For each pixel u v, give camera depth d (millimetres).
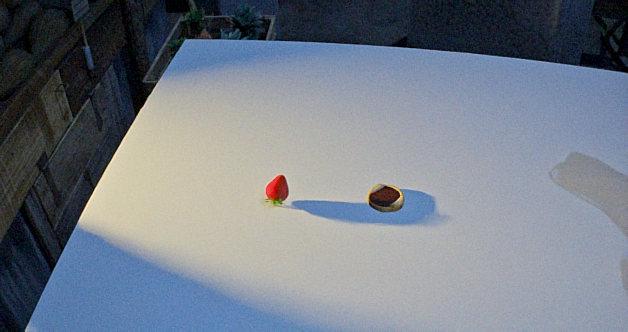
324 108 1015
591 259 730
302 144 935
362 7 3402
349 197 837
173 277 719
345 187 854
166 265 735
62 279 709
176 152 921
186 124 982
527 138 948
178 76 1111
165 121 990
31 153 1285
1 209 1148
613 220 788
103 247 757
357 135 953
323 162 899
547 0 1957
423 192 844
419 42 2506
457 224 791
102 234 777
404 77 1099
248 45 1205
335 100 1035
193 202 830
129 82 2035
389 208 809
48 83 1349
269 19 2064
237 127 973
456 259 741
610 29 3060
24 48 1517
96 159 1691
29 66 1321
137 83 1997
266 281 717
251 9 1996
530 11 2028
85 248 755
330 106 1020
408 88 1067
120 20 1796
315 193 844
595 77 1123
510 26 2121
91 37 1585
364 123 979
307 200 833
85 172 1593
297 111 1008
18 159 1222
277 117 994
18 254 1262
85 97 1585
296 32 3131
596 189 843
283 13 3335
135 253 750
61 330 644
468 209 815
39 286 1381
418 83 1082
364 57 1160
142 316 669
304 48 1191
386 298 694
